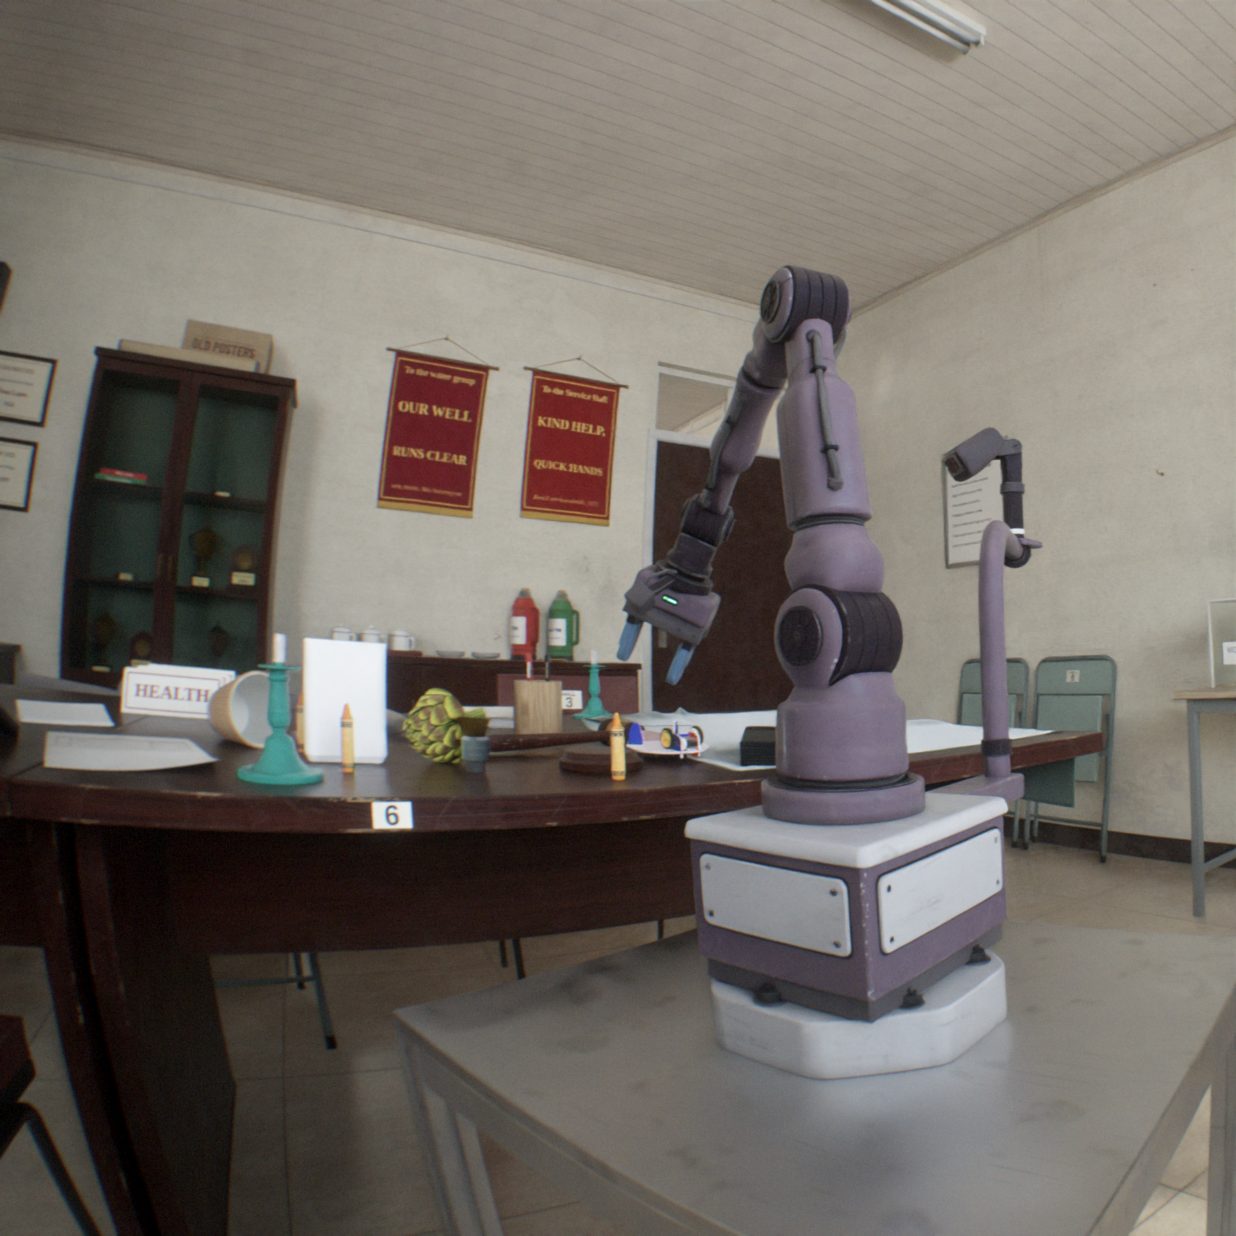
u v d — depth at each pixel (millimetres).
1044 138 3371
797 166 3466
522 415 3737
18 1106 245
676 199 3626
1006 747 786
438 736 849
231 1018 1064
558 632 3535
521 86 2642
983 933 607
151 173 2348
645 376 4282
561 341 3942
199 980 787
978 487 4120
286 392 2592
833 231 4082
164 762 560
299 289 2930
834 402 673
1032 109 3163
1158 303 3488
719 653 4343
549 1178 354
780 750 596
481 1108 391
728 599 4445
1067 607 3642
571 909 1167
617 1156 339
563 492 3834
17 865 524
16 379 1844
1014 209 3967
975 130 3294
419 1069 429
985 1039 533
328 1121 864
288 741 631
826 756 576
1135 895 2666
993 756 783
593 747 980
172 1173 410
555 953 1924
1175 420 3361
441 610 3289
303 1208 628
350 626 2952
